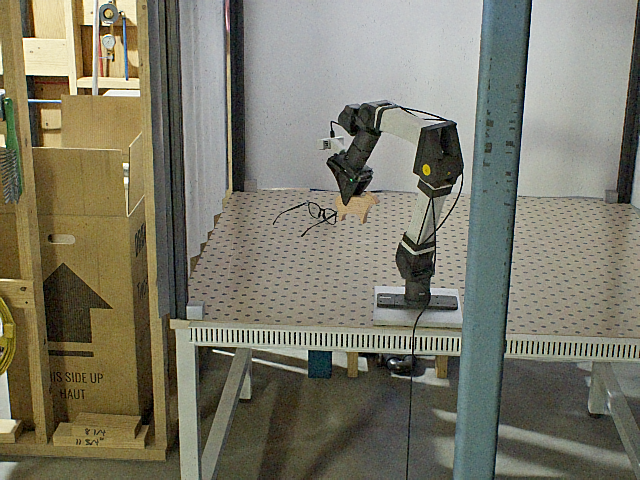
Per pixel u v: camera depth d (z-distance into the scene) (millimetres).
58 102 5470
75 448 3422
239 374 3519
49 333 3447
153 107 2382
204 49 2977
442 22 3362
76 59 5397
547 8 3328
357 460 3437
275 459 3437
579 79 3398
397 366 4007
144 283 3542
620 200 3463
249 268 2868
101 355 3463
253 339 2515
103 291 3384
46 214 3308
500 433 3612
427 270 2604
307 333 2497
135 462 3409
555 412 3756
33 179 3204
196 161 2883
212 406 3768
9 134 3046
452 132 2433
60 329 3440
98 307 3404
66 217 3307
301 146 3545
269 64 3440
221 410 3286
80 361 3475
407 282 2579
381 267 2887
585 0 3311
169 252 2483
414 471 3378
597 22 3339
